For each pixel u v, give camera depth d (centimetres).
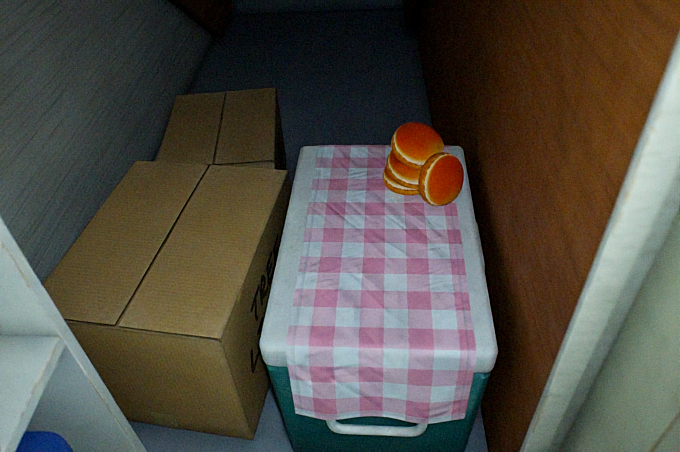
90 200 141.3
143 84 175.5
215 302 90.6
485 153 103.2
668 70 35.9
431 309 83.5
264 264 105.6
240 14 276.1
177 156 137.4
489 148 99.7
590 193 54.1
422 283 87.5
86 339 92.5
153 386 99.5
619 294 50.1
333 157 114.7
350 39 246.5
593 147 53.2
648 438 49.0
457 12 132.7
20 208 112.5
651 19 41.7
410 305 84.3
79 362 71.0
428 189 96.1
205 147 139.8
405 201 102.8
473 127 114.7
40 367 63.5
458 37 131.9
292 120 197.0
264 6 273.6
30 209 115.9
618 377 55.0
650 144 39.0
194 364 91.4
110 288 94.2
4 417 58.9
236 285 93.2
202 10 226.0
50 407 79.3
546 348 68.4
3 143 107.4
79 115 136.2
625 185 42.4
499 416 94.1
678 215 43.9
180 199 111.5
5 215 107.8
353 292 86.9
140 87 173.2
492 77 96.4
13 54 110.5
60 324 66.7
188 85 219.7
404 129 99.9
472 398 86.3
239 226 104.4
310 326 82.3
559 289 63.4
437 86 173.6
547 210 67.4
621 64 46.9
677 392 44.2
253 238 101.7
